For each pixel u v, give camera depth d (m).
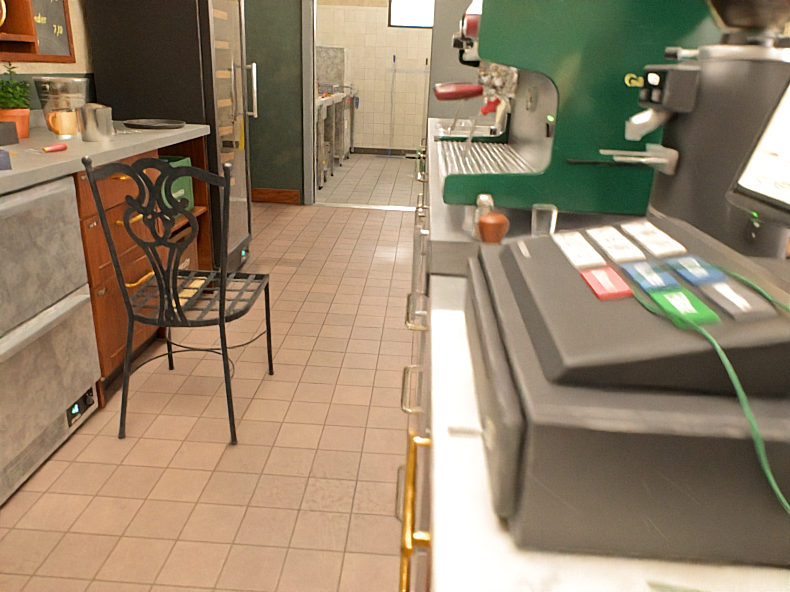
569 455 0.380
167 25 2.940
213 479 1.871
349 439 2.103
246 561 1.569
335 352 2.739
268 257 4.040
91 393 2.140
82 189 1.966
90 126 2.246
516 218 1.371
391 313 3.206
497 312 0.552
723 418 0.384
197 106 3.064
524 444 0.391
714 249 0.560
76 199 1.962
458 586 0.382
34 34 2.221
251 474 1.901
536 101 1.398
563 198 1.176
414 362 2.679
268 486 1.851
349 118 8.260
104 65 3.018
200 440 2.060
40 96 2.471
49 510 1.713
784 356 0.399
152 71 3.017
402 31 8.498
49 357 1.839
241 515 1.727
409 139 9.000
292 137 5.421
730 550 0.399
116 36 2.969
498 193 1.178
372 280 3.692
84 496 1.774
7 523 1.659
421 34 8.500
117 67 3.018
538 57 1.091
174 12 2.918
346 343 2.834
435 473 0.490
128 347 1.993
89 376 2.074
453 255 1.051
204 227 3.230
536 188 1.171
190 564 1.551
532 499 0.393
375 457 2.012
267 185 5.581
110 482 1.837
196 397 2.322
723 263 0.524
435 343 0.722
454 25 4.944
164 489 1.817
